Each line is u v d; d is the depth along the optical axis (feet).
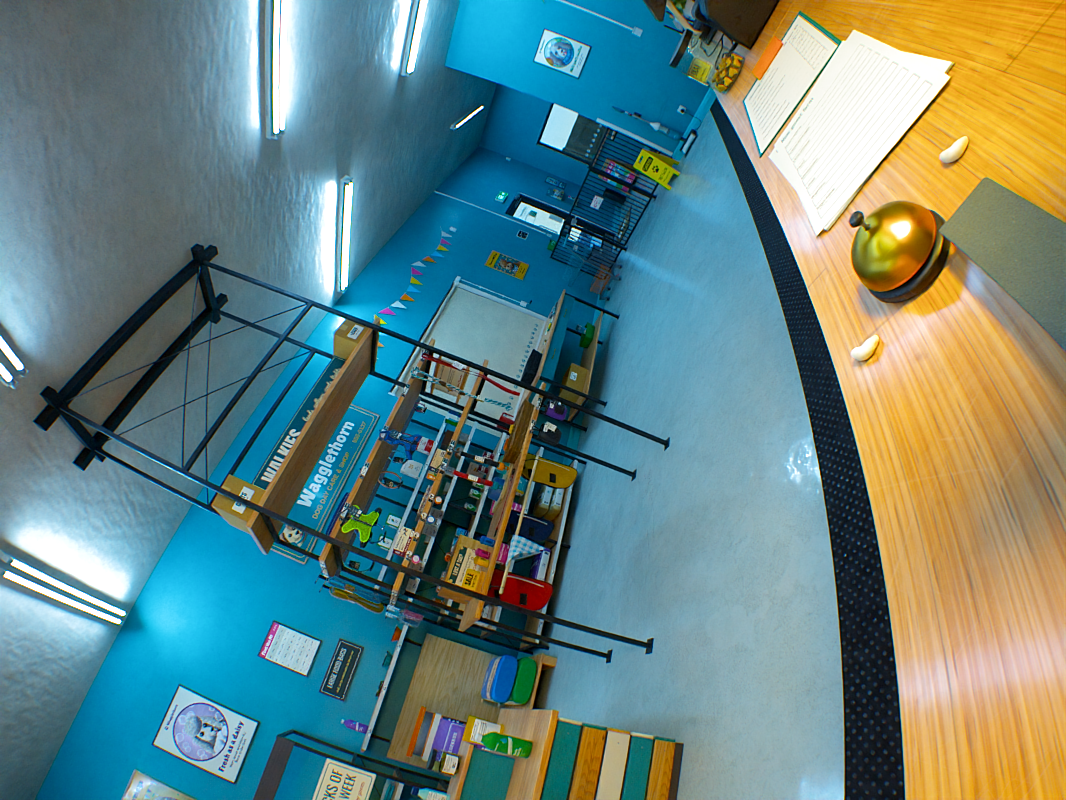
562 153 29.097
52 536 6.371
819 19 1.809
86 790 6.831
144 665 8.981
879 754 2.661
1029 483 0.544
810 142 1.627
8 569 5.262
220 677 9.582
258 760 8.806
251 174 8.930
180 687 9.043
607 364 17.521
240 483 6.545
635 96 16.162
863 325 1.102
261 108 8.077
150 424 8.764
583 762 4.567
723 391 7.947
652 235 17.913
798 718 3.629
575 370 16.556
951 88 0.883
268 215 10.404
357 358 8.629
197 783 7.967
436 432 15.836
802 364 5.866
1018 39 0.664
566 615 11.223
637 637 7.433
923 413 0.824
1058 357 0.539
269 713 9.541
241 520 6.336
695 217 13.055
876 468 0.915
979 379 0.699
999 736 0.435
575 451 10.512
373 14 9.954
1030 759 0.380
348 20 9.131
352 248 16.949
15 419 5.051
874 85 1.234
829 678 3.527
